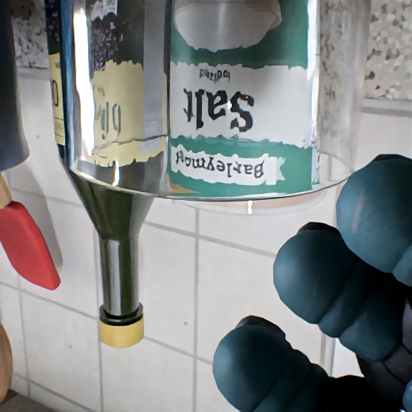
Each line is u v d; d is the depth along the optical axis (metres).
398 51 0.307
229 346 0.087
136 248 0.368
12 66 0.364
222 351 0.088
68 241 0.517
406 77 0.309
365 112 0.338
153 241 0.460
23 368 0.612
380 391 0.080
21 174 0.528
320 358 0.402
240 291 0.425
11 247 0.496
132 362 0.513
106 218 0.345
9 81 0.359
